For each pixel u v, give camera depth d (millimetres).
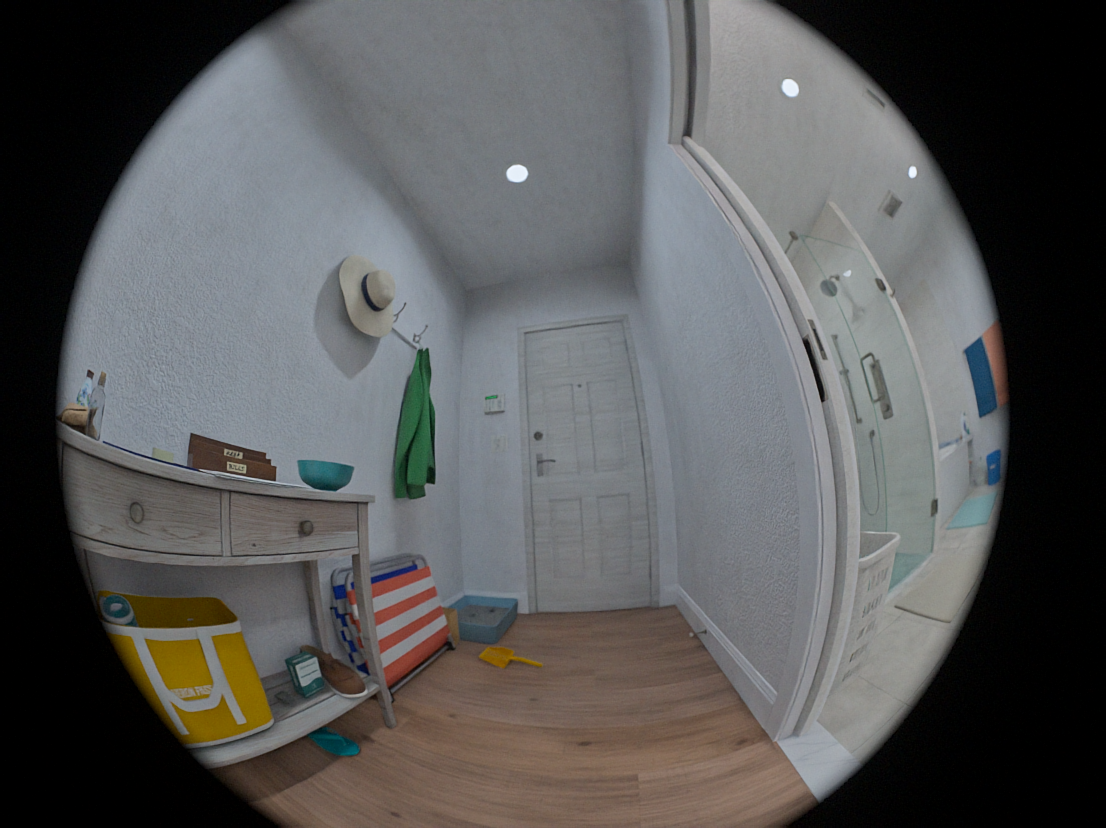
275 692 313
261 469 544
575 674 914
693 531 1305
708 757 288
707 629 931
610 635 1250
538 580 1741
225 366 507
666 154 803
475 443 2069
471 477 2012
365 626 598
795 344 487
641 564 1632
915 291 887
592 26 430
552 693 787
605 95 845
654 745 415
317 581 691
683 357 1318
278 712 246
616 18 356
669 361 1573
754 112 636
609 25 409
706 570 1082
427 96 796
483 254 2056
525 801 259
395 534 1246
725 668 669
